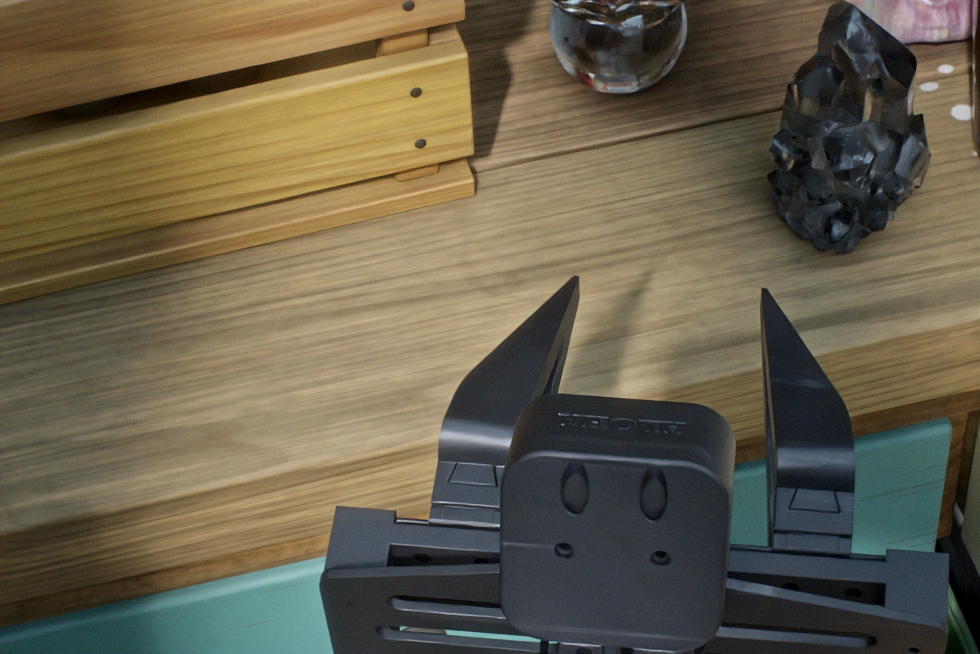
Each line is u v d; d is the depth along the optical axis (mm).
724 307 833
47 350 831
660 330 827
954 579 1573
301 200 864
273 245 861
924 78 909
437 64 820
